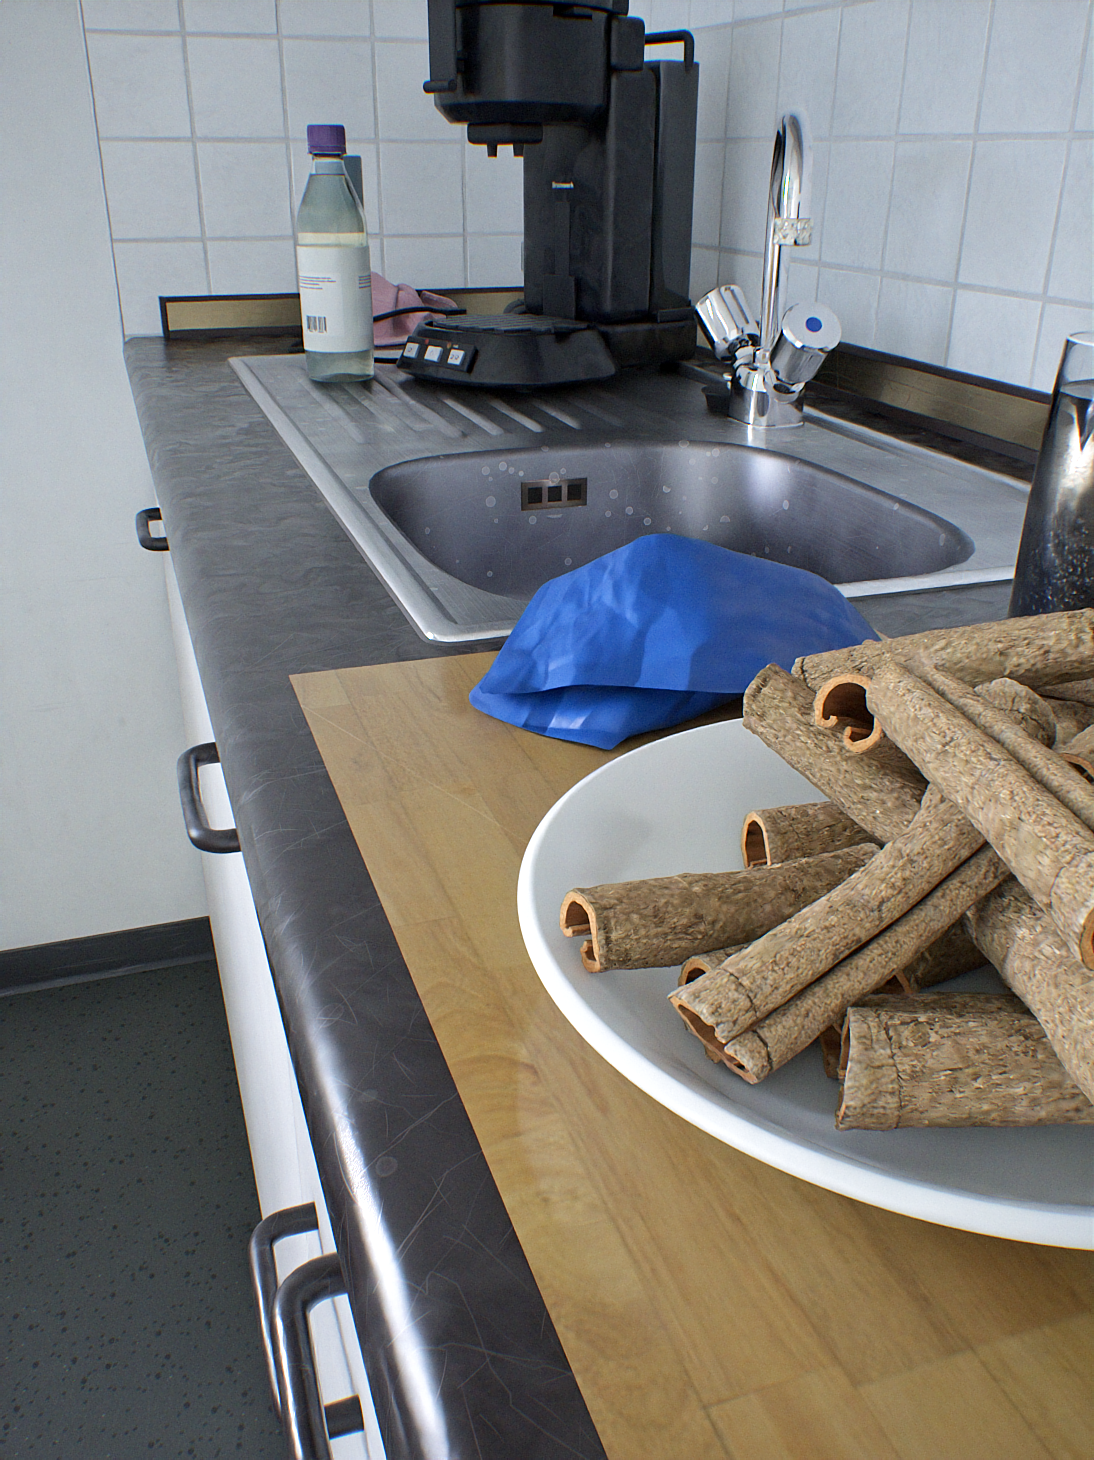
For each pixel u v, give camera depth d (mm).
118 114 1355
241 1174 1422
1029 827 227
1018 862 229
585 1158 267
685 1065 266
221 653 541
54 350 1433
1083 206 826
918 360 1015
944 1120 240
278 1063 643
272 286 1473
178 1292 1274
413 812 406
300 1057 313
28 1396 1167
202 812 582
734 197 1266
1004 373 920
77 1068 1585
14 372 1429
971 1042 239
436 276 1529
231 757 460
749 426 990
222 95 1380
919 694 270
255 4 1356
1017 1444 208
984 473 828
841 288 1106
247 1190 1400
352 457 894
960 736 254
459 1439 210
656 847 355
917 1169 246
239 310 1460
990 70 892
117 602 1569
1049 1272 240
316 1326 630
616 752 447
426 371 1139
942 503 782
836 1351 224
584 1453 207
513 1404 215
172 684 1633
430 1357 225
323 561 657
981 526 734
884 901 256
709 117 1293
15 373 1430
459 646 544
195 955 1794
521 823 400
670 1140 272
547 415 1040
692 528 969
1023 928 250
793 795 385
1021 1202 219
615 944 275
